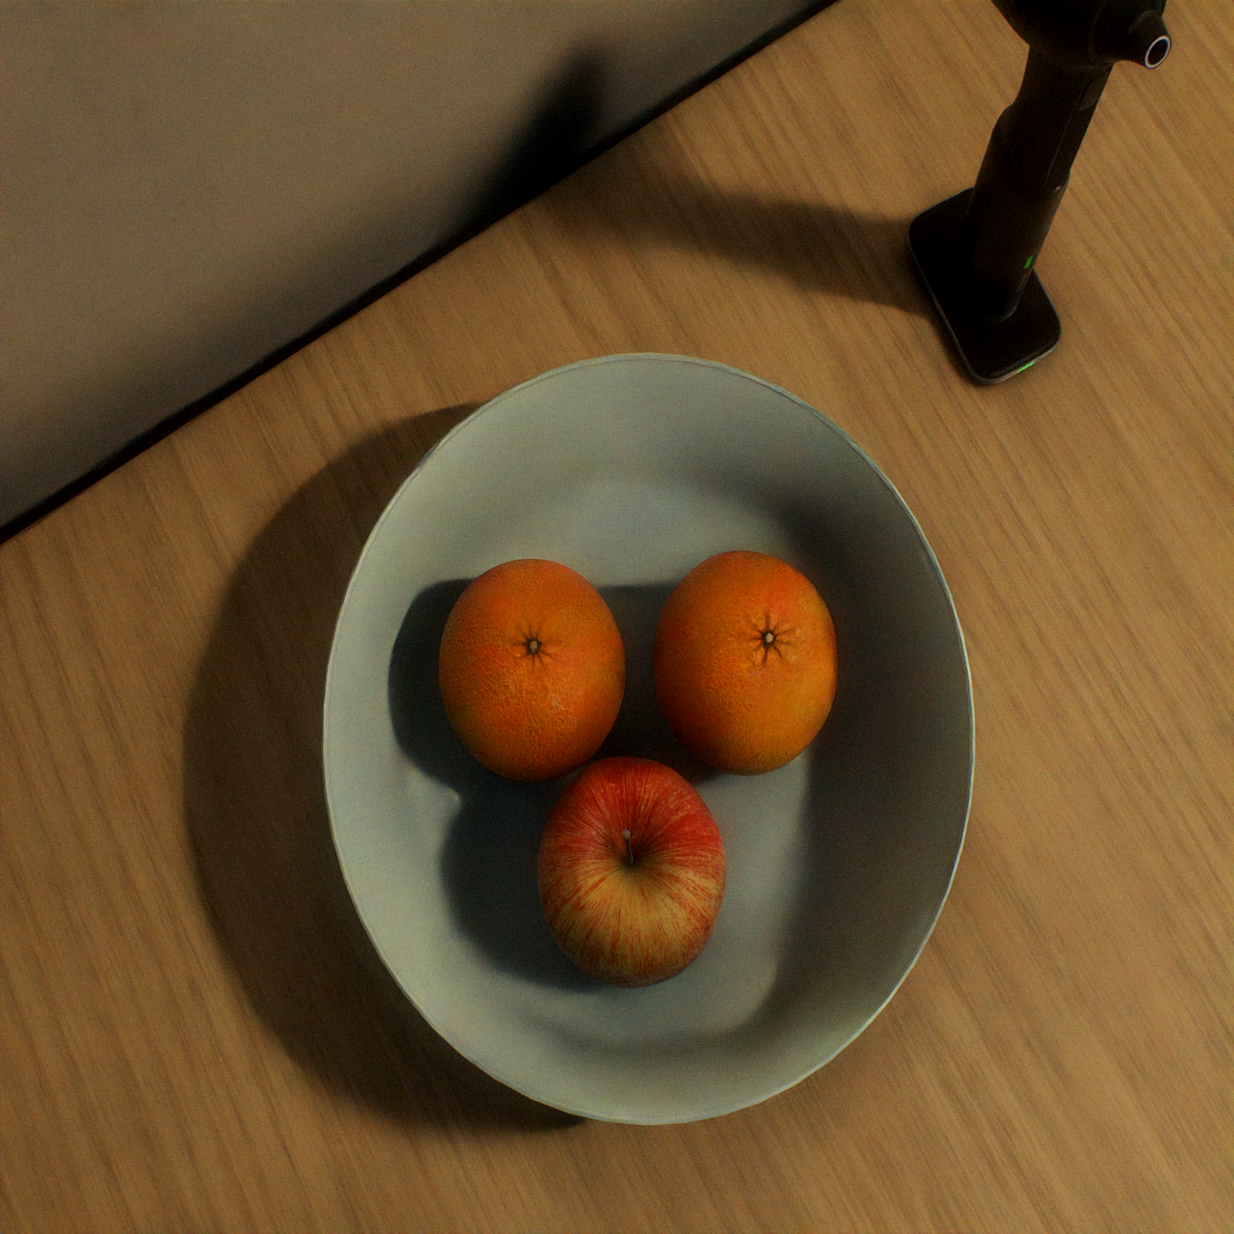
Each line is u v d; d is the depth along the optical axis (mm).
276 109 560
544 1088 512
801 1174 561
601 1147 563
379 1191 560
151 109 523
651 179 665
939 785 548
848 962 545
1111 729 603
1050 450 633
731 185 664
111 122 517
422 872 567
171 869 590
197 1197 559
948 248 647
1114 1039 573
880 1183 560
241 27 519
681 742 567
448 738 591
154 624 614
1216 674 608
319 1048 572
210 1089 569
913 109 673
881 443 633
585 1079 524
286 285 646
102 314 589
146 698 607
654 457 603
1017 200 566
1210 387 639
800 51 681
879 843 570
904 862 551
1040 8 482
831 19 685
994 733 602
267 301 646
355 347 645
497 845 587
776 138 670
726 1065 531
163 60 510
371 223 648
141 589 618
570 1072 526
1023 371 642
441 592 592
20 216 525
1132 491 628
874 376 641
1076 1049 572
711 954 574
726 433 591
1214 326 647
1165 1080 569
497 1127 565
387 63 577
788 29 728
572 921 526
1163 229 658
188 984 579
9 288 549
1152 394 639
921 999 576
